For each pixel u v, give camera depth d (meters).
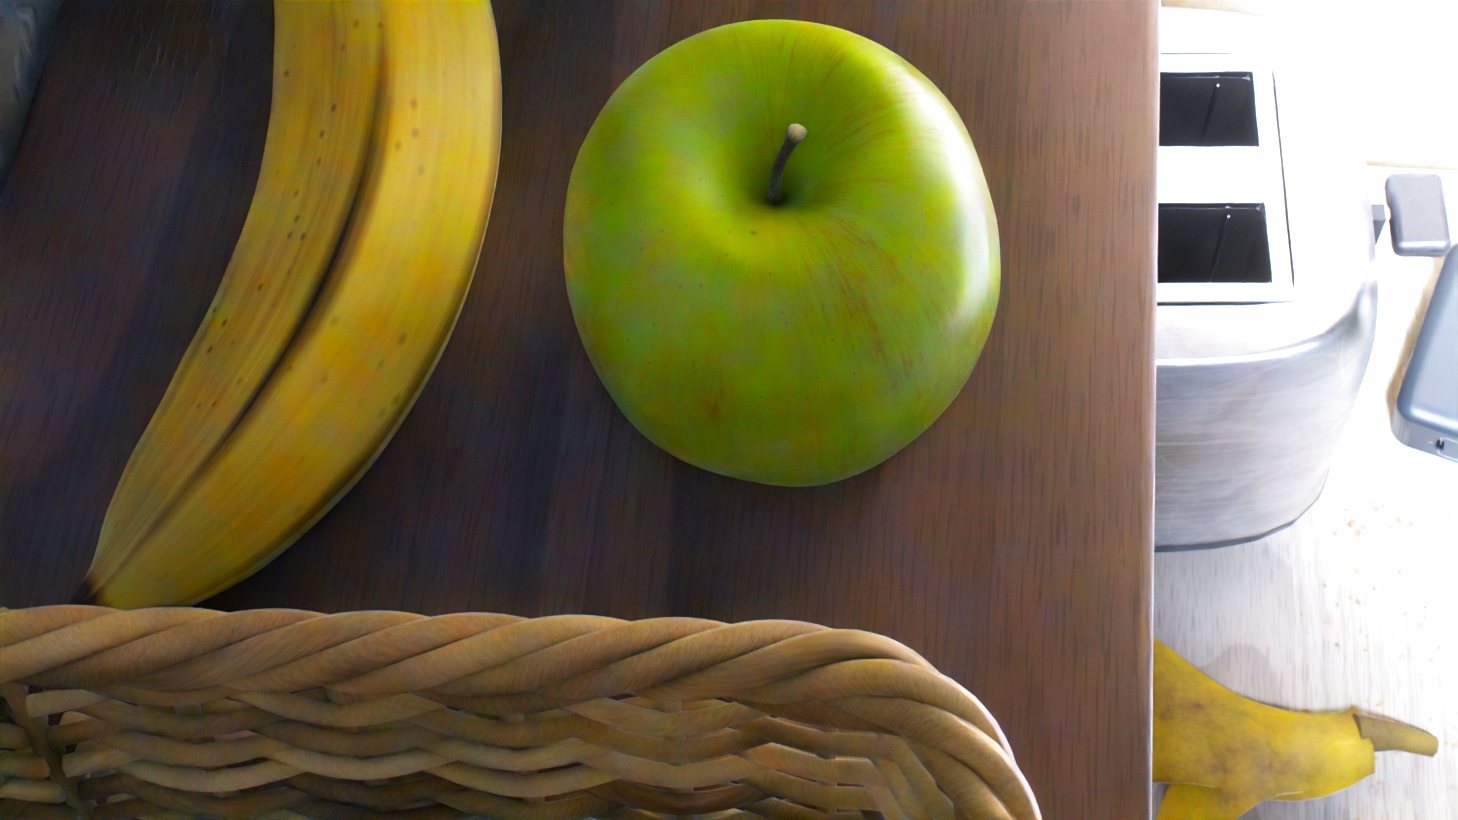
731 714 0.325
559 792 0.341
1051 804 0.374
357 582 0.391
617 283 0.354
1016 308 0.419
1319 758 0.889
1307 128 0.840
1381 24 1.016
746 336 0.347
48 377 0.409
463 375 0.411
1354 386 0.839
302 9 0.413
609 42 0.447
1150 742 0.381
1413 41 1.027
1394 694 0.924
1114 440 0.406
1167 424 0.823
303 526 0.376
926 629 0.388
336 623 0.313
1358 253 0.815
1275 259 0.811
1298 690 0.924
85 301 0.417
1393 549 0.955
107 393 0.408
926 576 0.393
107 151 0.433
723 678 0.311
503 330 0.415
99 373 0.410
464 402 0.408
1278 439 0.846
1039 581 0.393
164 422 0.379
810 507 0.399
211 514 0.368
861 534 0.397
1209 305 0.804
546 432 0.405
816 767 0.334
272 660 0.311
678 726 0.324
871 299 0.350
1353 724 0.900
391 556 0.393
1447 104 1.074
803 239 0.352
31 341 0.413
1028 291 0.421
